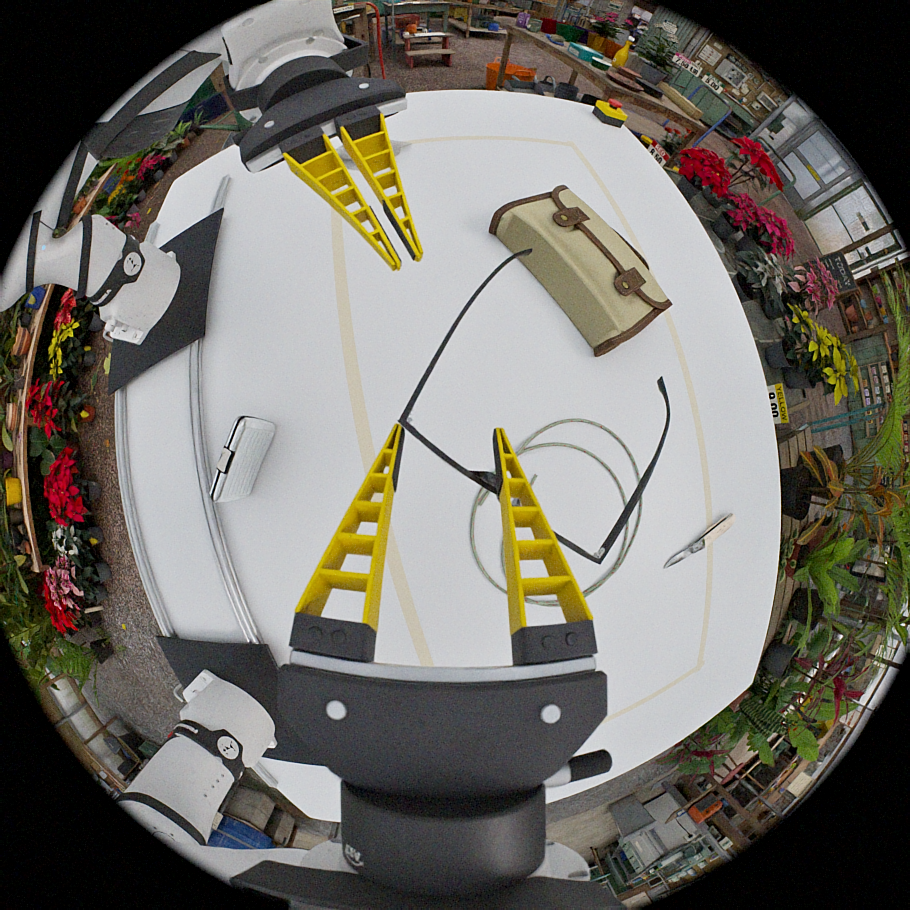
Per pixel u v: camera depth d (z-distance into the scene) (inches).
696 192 25.35
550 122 15.86
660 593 15.01
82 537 29.43
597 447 14.87
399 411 14.15
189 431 12.40
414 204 14.55
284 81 2.17
